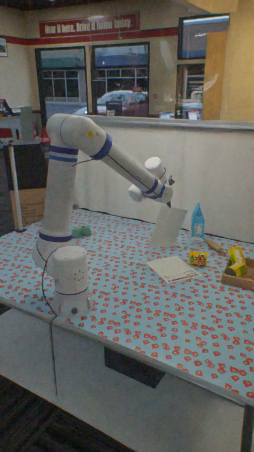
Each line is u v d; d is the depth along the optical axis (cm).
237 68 594.7
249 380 134.7
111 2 987.0
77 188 315.8
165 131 257.9
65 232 177.5
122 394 203.8
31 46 1155.7
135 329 162.0
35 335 251.7
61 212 173.8
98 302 182.2
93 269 214.5
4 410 224.4
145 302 181.8
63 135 160.4
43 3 1022.5
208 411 193.5
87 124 154.5
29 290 193.7
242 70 592.0
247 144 230.8
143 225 280.4
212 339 155.6
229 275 200.3
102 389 207.2
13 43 1112.7
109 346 158.7
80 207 321.2
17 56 1132.0
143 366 206.3
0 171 831.3
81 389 207.4
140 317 170.2
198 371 138.7
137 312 173.9
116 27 999.2
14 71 1130.6
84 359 229.3
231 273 199.0
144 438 179.5
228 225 253.0
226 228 254.6
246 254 231.6
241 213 245.9
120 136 277.9
